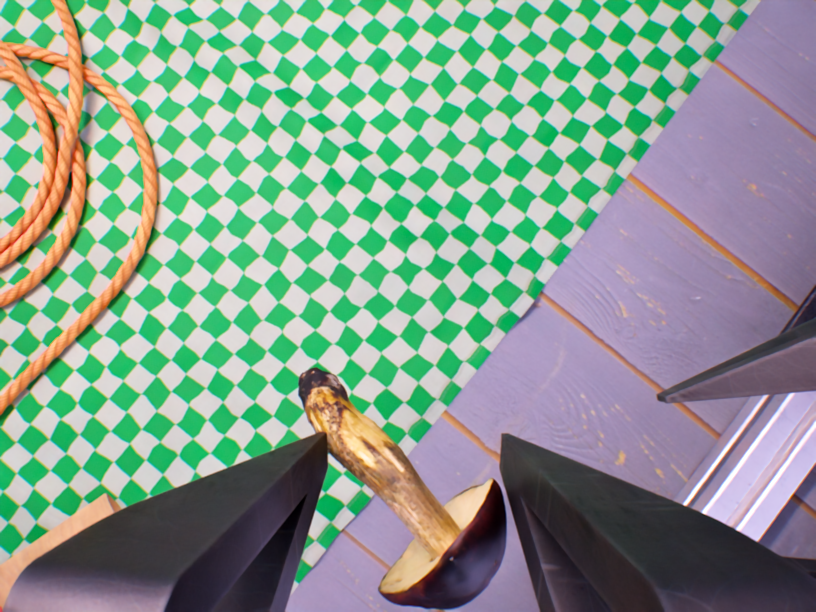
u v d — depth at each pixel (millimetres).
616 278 424
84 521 401
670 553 75
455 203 427
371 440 139
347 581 409
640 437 416
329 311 422
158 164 429
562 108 433
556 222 426
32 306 422
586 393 418
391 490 131
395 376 418
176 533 81
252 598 106
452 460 415
